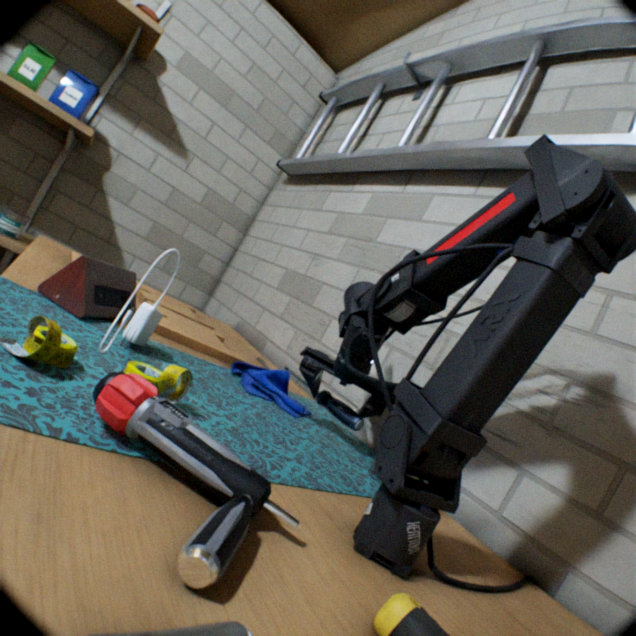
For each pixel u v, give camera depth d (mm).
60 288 483
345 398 815
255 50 1392
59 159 1133
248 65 1396
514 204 367
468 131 891
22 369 285
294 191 1434
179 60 1256
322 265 1091
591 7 757
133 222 1337
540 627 319
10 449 197
